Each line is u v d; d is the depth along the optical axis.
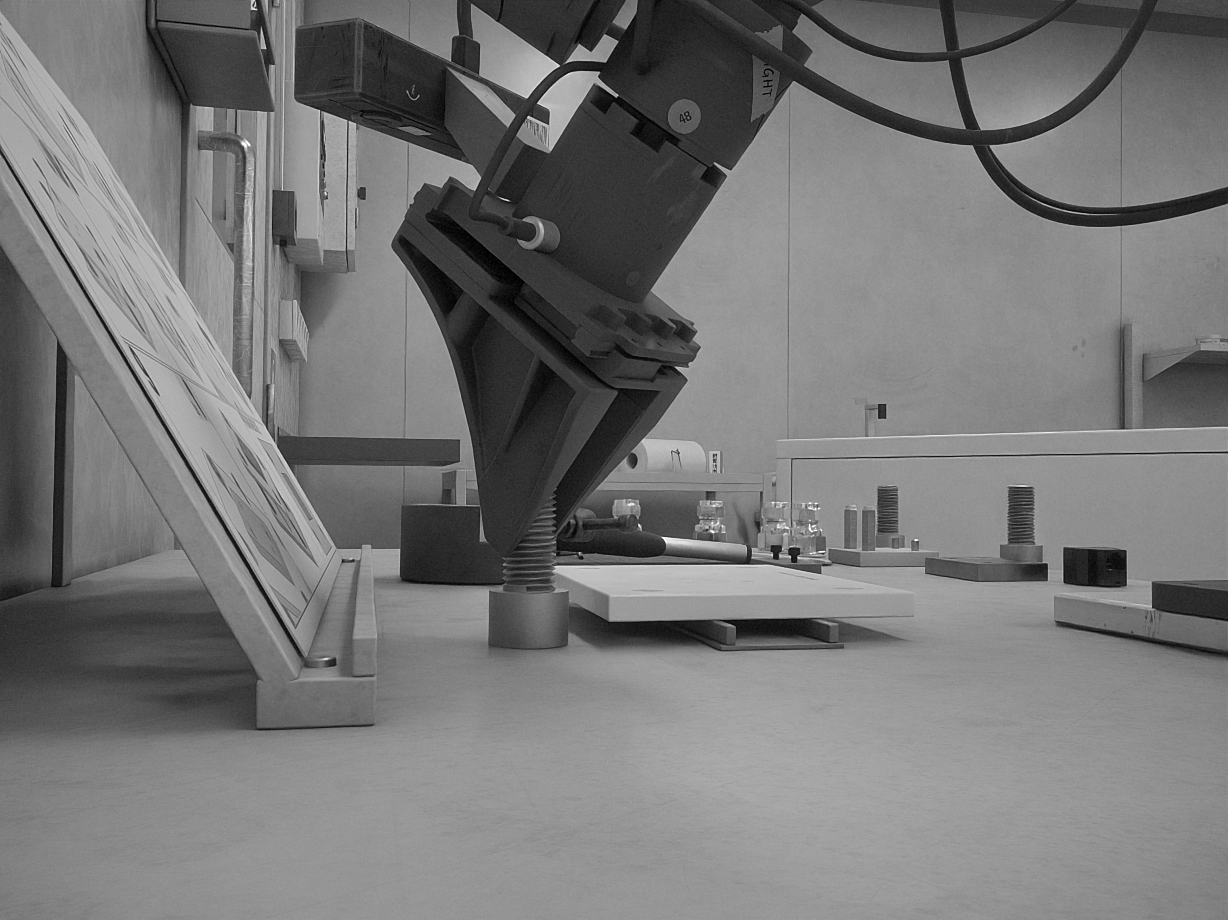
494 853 0.179
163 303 0.477
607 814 0.201
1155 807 0.210
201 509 0.269
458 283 0.392
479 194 0.344
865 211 3.534
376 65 0.385
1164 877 0.171
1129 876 0.172
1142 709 0.305
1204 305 3.790
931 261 3.579
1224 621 0.411
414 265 0.403
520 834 0.189
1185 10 3.719
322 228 2.619
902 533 1.436
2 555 0.608
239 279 1.270
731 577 0.510
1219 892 0.165
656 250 0.390
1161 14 3.744
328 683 0.272
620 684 0.336
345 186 2.810
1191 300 3.780
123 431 0.263
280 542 0.388
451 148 0.453
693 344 0.431
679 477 2.808
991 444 1.360
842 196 3.519
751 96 0.369
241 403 0.599
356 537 3.174
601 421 0.424
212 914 0.153
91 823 0.194
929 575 0.796
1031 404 3.643
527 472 0.404
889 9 3.568
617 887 0.164
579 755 0.245
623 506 1.055
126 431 0.263
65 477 0.650
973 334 3.604
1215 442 1.196
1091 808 0.208
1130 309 3.729
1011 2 3.640
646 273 0.395
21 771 0.229
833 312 3.503
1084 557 0.719
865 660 0.388
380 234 3.209
